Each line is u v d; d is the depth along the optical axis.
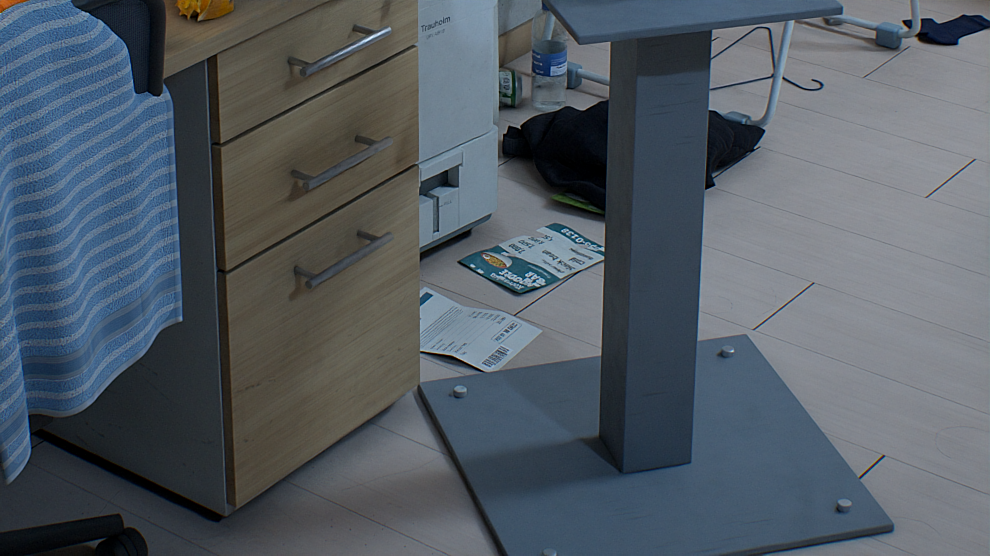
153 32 2.621
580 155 4.035
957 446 3.345
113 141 2.614
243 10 2.907
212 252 3.014
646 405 3.233
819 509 3.188
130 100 2.616
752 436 3.351
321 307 3.195
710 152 4.009
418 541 3.153
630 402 3.224
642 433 3.250
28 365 2.593
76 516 3.212
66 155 2.539
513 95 4.338
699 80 3.054
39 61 2.471
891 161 4.157
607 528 3.154
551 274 3.794
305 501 3.239
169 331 3.120
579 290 3.757
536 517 3.178
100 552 3.082
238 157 2.975
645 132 3.064
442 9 3.670
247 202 3.012
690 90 3.057
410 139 3.261
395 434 3.388
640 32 2.866
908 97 4.396
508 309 3.705
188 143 2.975
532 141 4.133
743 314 3.684
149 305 2.725
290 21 2.990
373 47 3.141
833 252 3.861
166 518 3.206
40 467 3.319
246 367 3.096
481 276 3.800
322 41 3.052
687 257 3.156
